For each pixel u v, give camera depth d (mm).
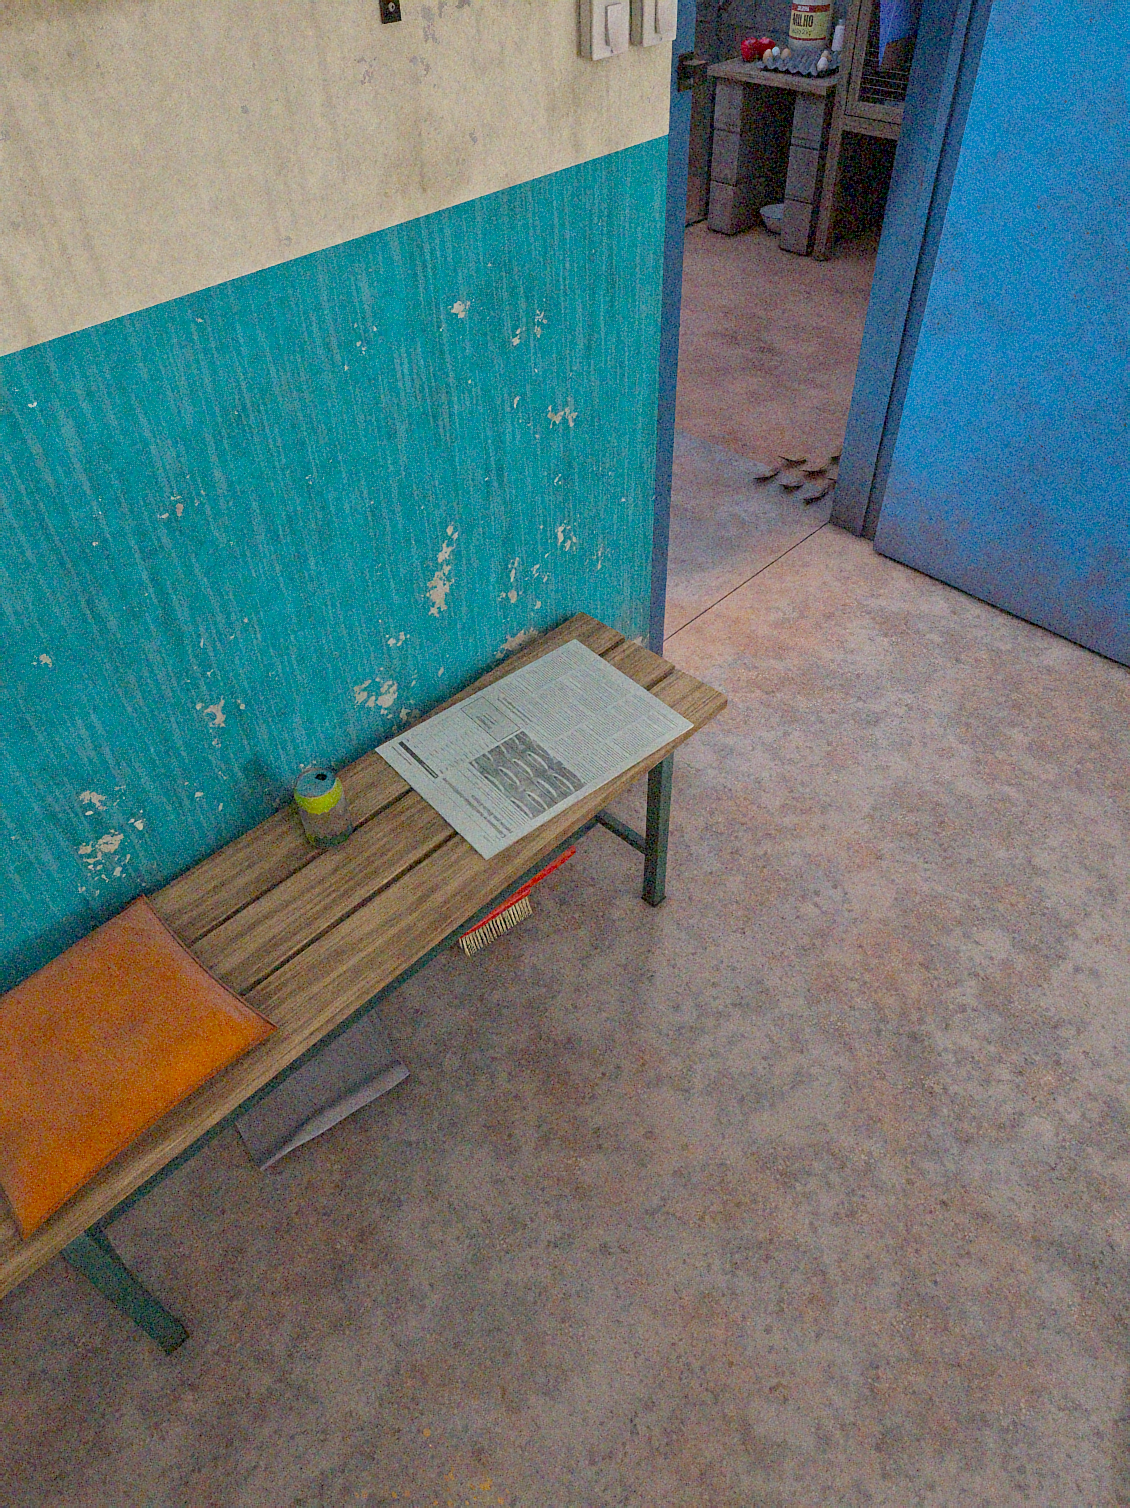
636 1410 1312
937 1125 1572
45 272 937
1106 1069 1631
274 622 1336
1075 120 1840
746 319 3813
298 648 1389
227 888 1384
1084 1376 1327
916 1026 1694
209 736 1349
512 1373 1346
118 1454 1292
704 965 1789
